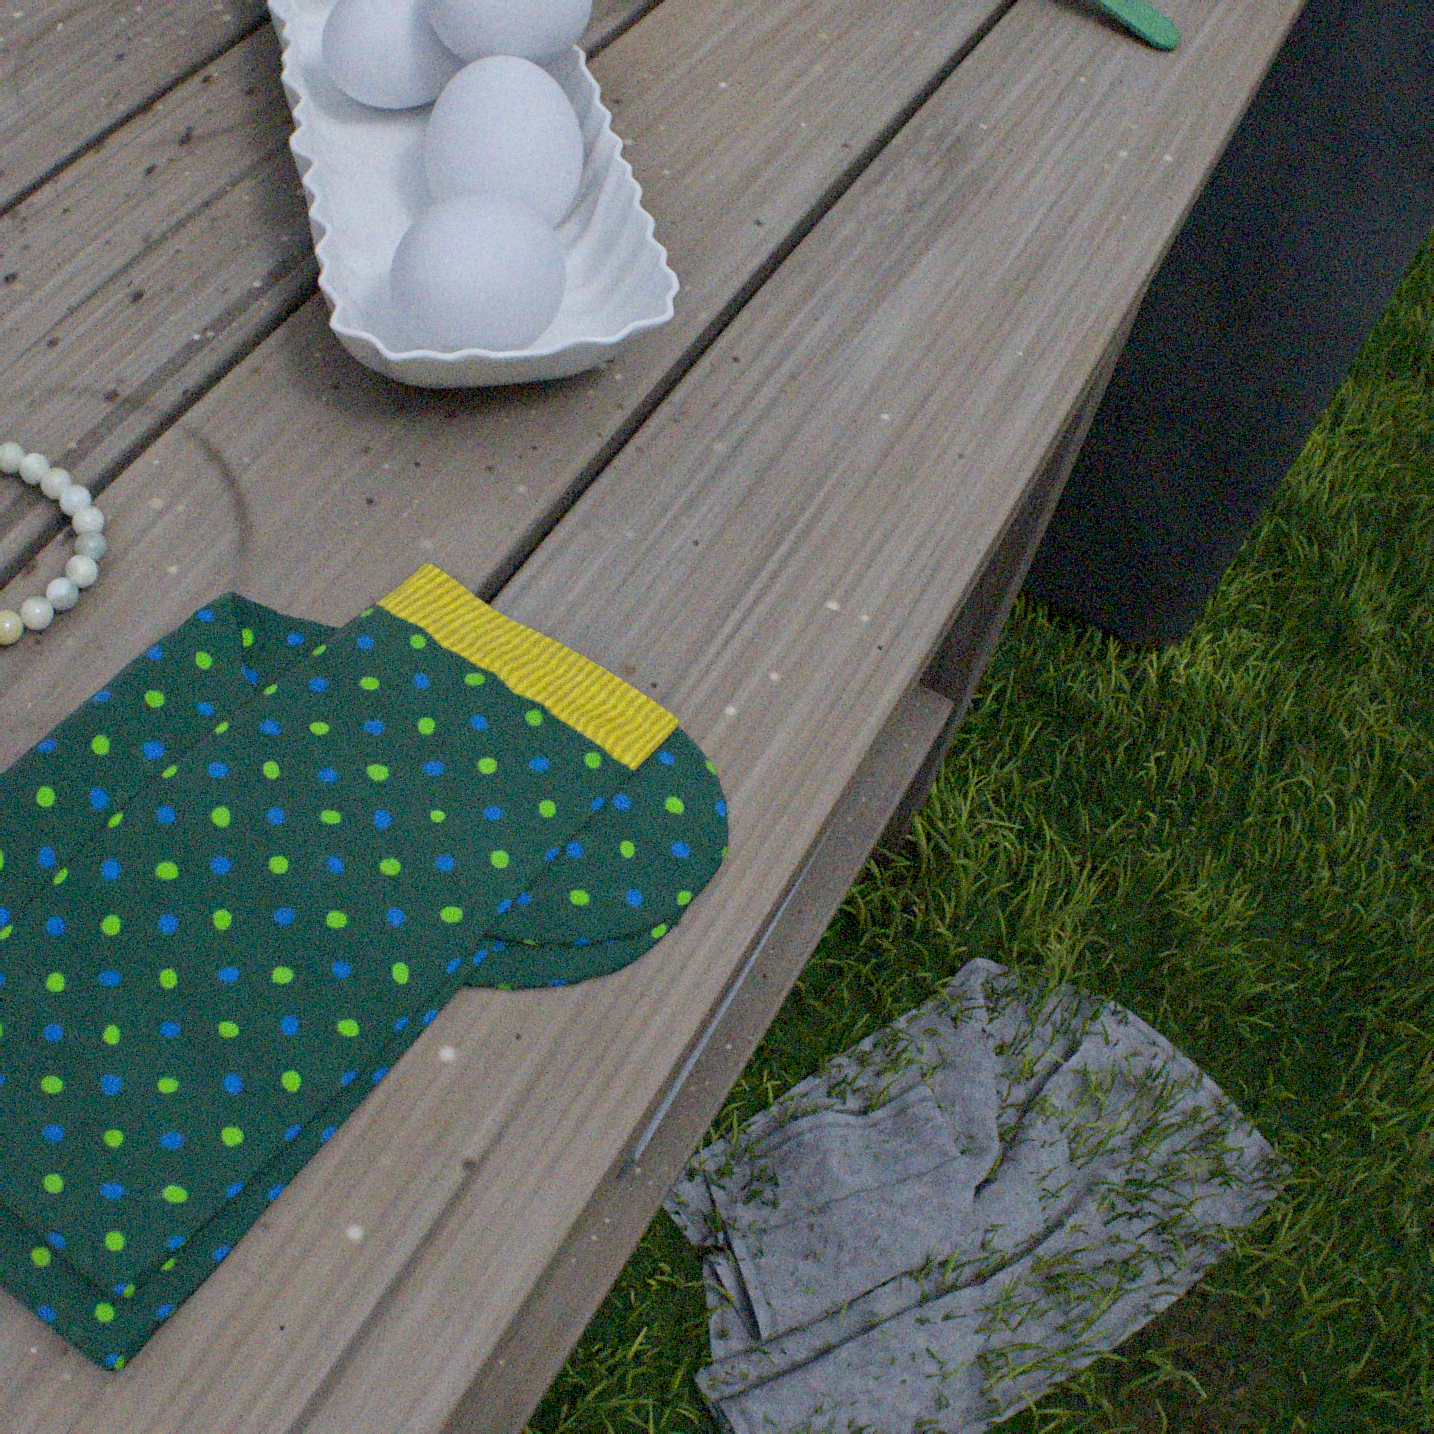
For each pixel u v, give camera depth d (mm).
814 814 424
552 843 398
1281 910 1429
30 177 519
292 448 465
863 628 459
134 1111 345
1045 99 624
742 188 560
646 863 403
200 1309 332
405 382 457
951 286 547
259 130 545
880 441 501
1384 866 1463
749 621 455
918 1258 1180
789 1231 1191
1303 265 1200
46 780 373
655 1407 1132
